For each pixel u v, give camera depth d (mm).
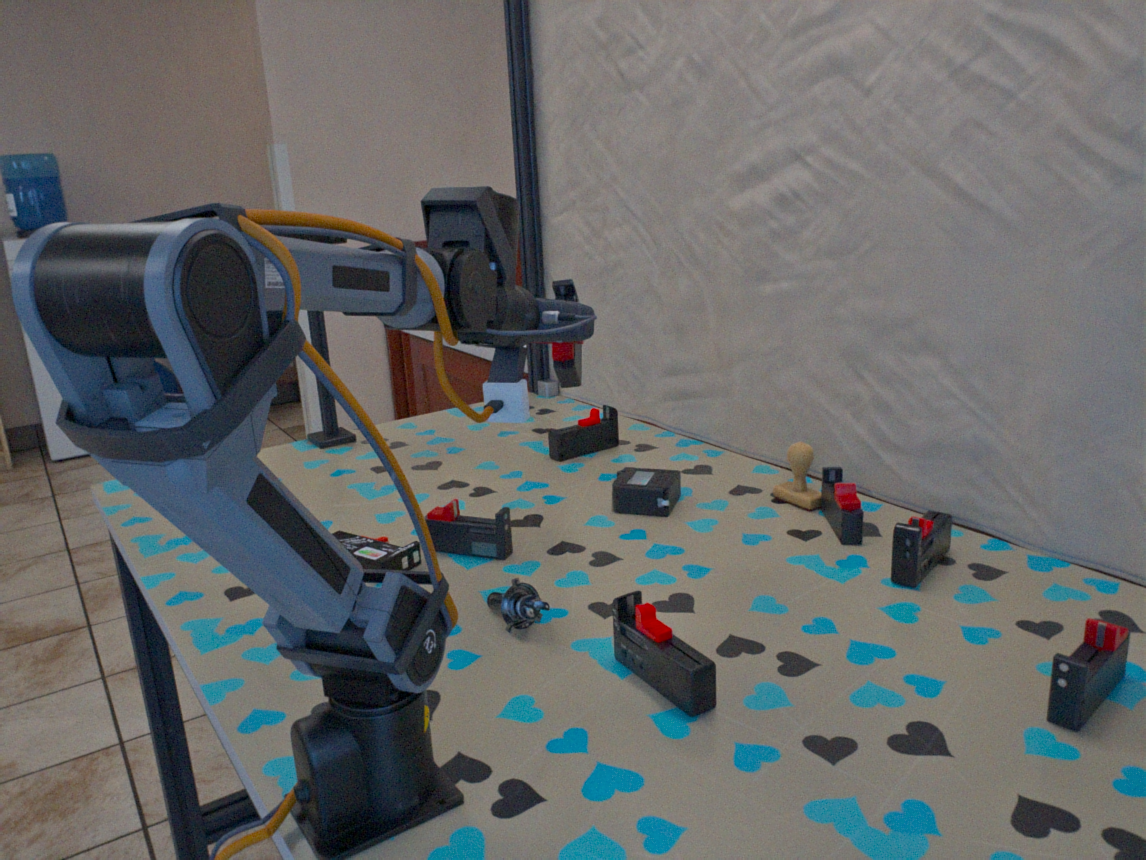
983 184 929
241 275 406
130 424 430
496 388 793
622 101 1368
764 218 1181
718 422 1335
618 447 1362
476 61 3779
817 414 1180
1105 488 888
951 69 932
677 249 1331
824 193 1098
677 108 1273
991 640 794
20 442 4320
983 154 922
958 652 778
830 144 1077
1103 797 602
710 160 1244
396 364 3845
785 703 720
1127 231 823
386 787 600
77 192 4238
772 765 649
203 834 1465
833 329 1130
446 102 3747
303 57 3415
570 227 1544
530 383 1694
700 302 1315
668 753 668
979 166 928
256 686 782
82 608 2711
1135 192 812
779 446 1244
